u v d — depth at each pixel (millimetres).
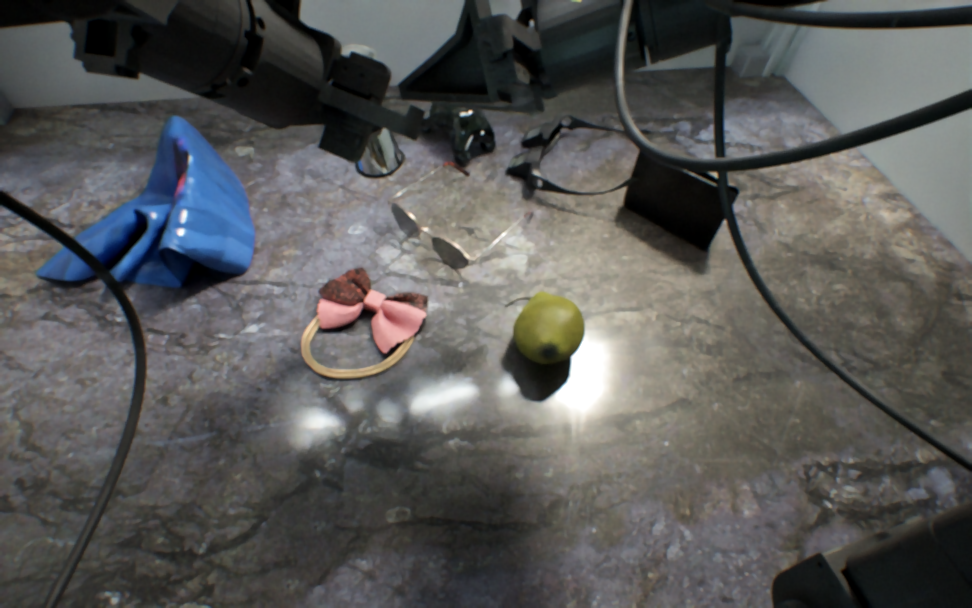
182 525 404
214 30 225
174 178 592
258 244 583
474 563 400
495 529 416
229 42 234
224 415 460
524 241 611
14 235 570
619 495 438
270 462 438
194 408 462
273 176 653
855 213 676
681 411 489
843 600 241
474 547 407
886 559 221
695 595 396
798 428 486
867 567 232
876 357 540
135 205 600
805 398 506
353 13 702
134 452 436
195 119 714
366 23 715
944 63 634
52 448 434
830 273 609
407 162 685
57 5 156
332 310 518
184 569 386
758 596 398
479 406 480
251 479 428
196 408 463
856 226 661
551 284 573
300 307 535
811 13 190
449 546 407
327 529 409
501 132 737
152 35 205
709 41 307
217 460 436
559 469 449
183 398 468
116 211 596
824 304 579
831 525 434
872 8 714
